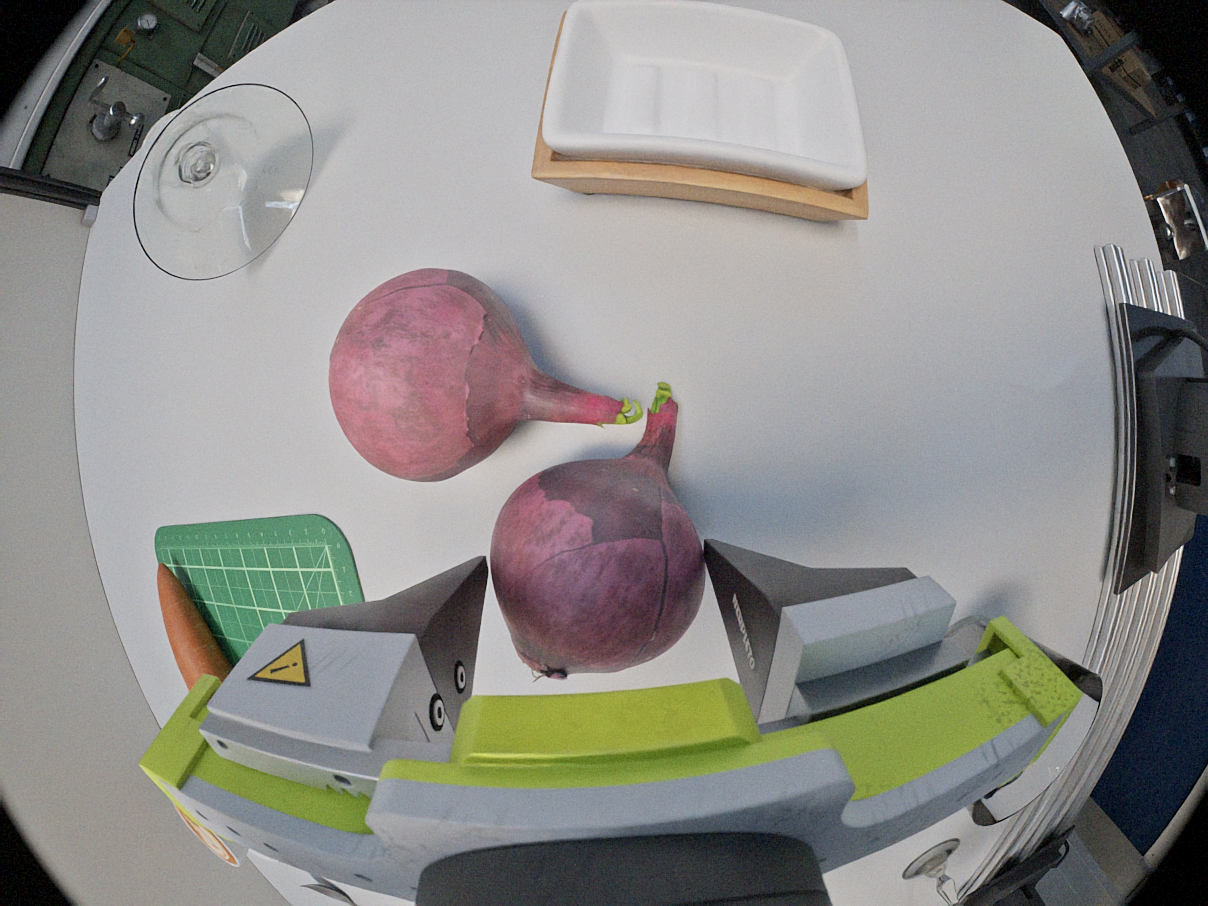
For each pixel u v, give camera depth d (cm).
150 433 21.0
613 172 13.5
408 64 16.7
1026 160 13.8
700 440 17.9
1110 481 15.5
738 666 10.5
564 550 11.6
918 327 16.4
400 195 17.7
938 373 16.5
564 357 18.0
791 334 17.1
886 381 16.8
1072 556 16.4
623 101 14.3
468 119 17.0
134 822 15.8
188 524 21.1
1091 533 16.1
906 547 17.6
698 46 12.8
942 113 14.3
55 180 11.8
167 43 32.2
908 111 14.7
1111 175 11.9
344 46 16.6
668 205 16.8
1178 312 10.8
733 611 11.0
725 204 16.3
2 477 12.4
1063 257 14.4
